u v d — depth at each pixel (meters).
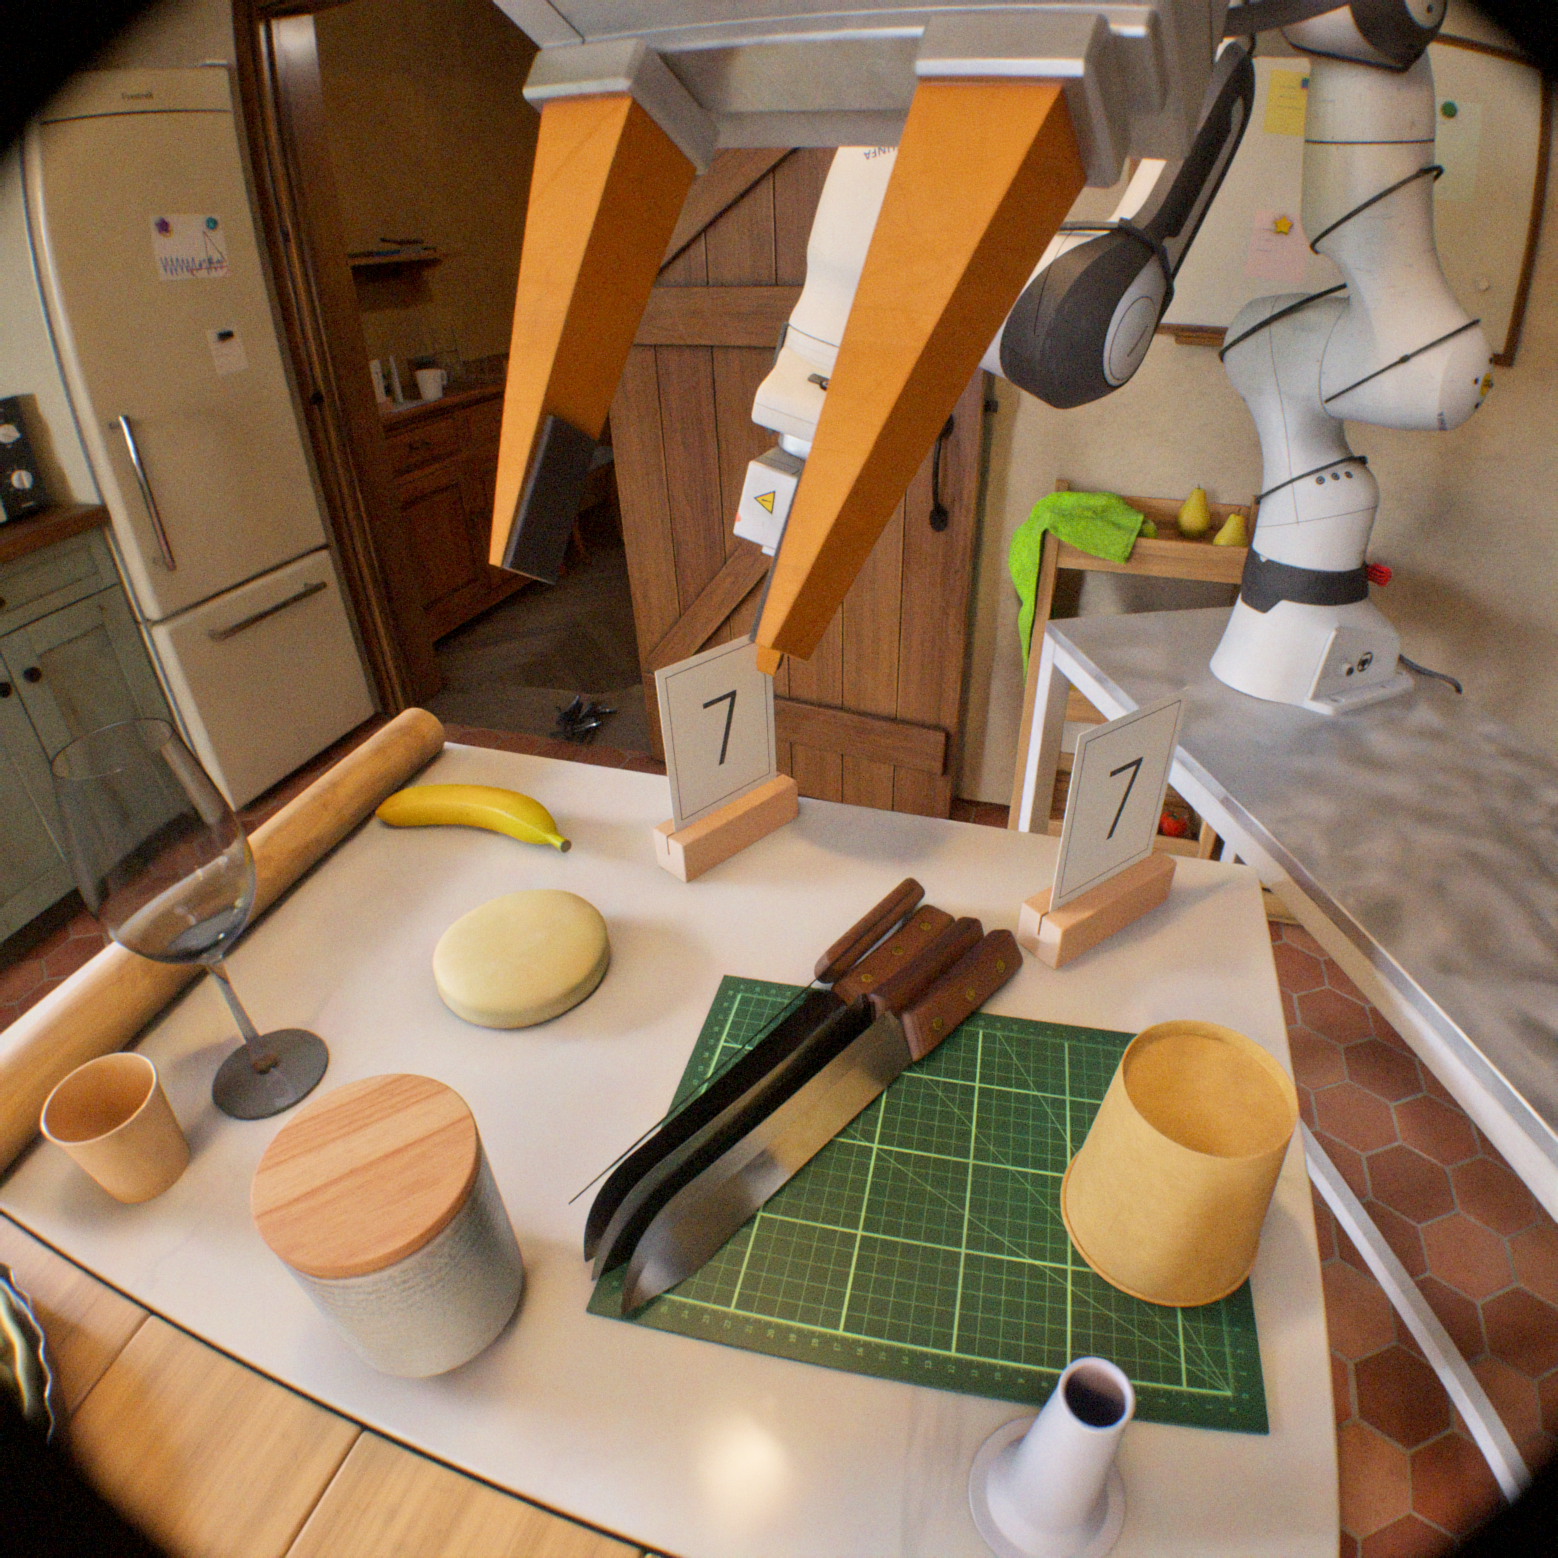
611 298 0.177
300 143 2.033
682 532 2.121
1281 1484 0.310
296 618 2.374
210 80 1.762
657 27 0.162
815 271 0.487
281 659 2.345
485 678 3.059
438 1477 0.321
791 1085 0.463
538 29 0.171
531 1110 0.481
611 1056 0.514
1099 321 0.471
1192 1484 0.314
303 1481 0.314
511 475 0.175
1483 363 0.671
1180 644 1.023
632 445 2.061
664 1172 0.406
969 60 0.129
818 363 0.498
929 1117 0.471
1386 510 1.701
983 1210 0.423
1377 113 0.607
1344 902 0.625
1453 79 1.277
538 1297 0.390
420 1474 0.322
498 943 0.552
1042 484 1.889
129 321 1.747
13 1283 0.350
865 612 2.014
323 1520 0.302
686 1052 0.516
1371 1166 1.381
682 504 2.082
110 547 1.888
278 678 2.344
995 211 0.131
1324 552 0.821
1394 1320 1.157
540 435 0.174
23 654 1.720
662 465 2.053
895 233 0.138
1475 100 1.282
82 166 1.532
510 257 3.948
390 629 2.699
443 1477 0.321
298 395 2.322
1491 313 1.455
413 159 3.246
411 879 0.659
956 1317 0.378
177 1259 0.396
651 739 2.510
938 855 0.674
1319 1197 1.341
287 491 2.271
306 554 2.414
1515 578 1.681
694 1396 0.353
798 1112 0.448
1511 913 0.606
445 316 3.614
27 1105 0.433
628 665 3.129
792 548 0.147
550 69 0.168
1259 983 0.552
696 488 2.045
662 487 2.083
